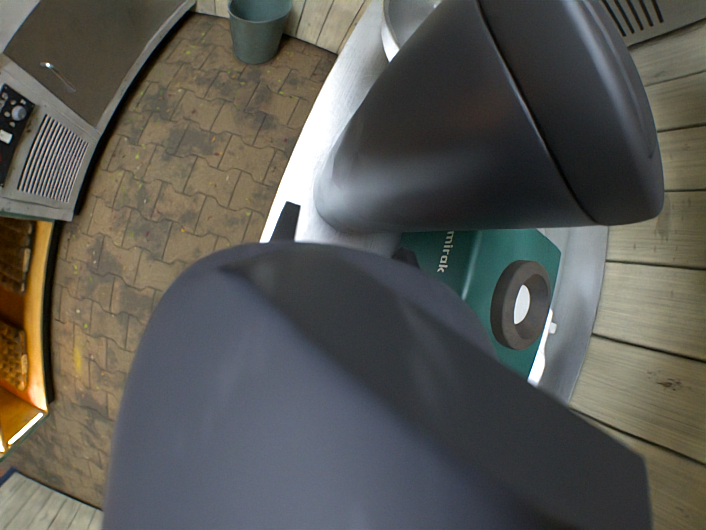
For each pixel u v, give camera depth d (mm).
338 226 181
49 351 605
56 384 617
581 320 291
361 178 99
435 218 85
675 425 120
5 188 230
